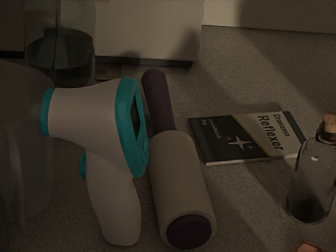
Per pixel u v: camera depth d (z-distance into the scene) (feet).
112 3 2.225
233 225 1.770
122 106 1.372
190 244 1.649
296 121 2.192
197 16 2.260
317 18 2.680
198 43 2.330
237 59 2.495
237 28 2.702
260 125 2.125
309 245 1.311
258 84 2.362
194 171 1.734
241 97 2.284
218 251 1.688
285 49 2.590
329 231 1.776
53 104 1.421
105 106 1.380
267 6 2.646
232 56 2.510
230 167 1.969
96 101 1.397
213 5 2.641
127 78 1.441
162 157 1.777
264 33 2.686
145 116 2.148
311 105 2.278
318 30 2.715
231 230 1.754
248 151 2.009
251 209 1.827
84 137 1.427
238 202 1.846
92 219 1.747
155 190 1.724
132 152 1.432
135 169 1.481
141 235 1.714
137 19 2.264
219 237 1.729
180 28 2.288
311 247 1.301
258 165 1.987
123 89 1.399
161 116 1.980
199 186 1.690
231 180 1.921
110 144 1.420
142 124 1.522
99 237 1.695
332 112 2.253
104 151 1.448
